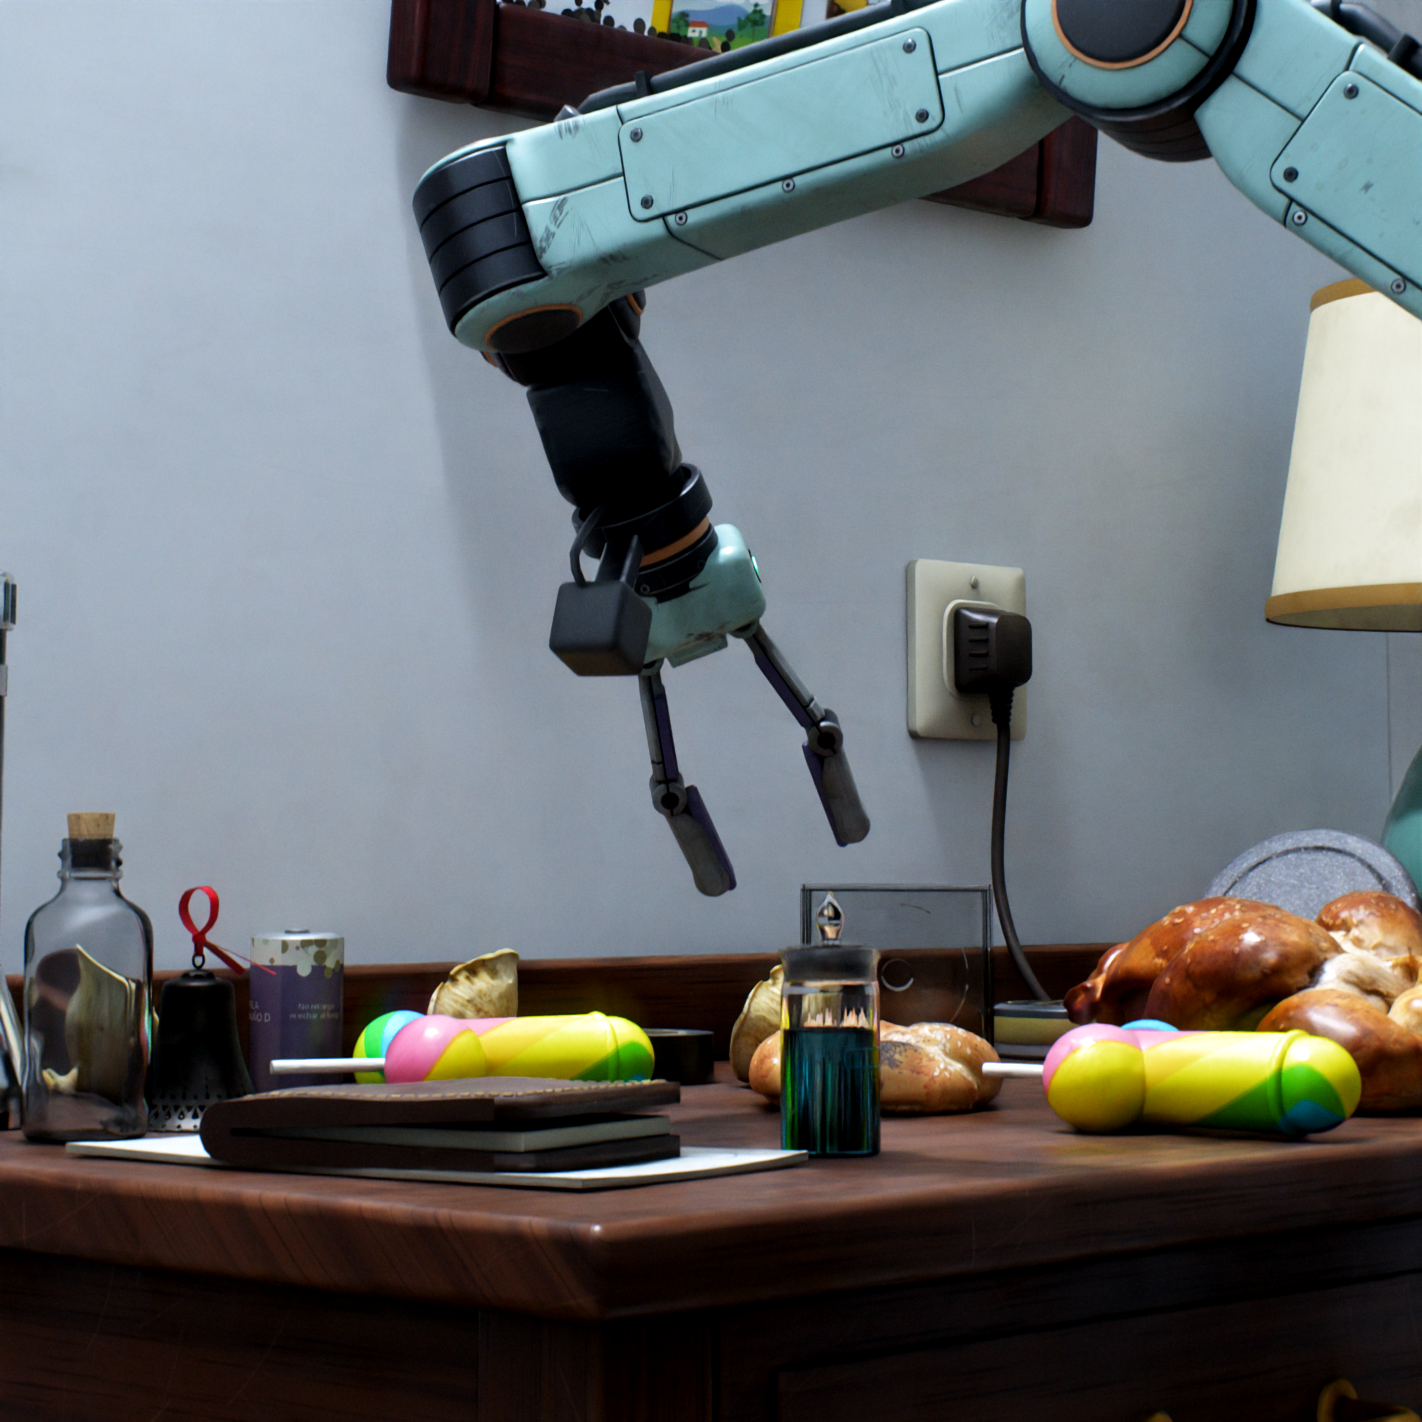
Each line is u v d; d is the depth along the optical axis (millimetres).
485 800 1501
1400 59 985
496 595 1515
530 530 1532
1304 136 989
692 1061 1389
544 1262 878
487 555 1513
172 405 1396
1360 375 1734
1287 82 994
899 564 1709
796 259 1672
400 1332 958
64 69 1371
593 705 1552
